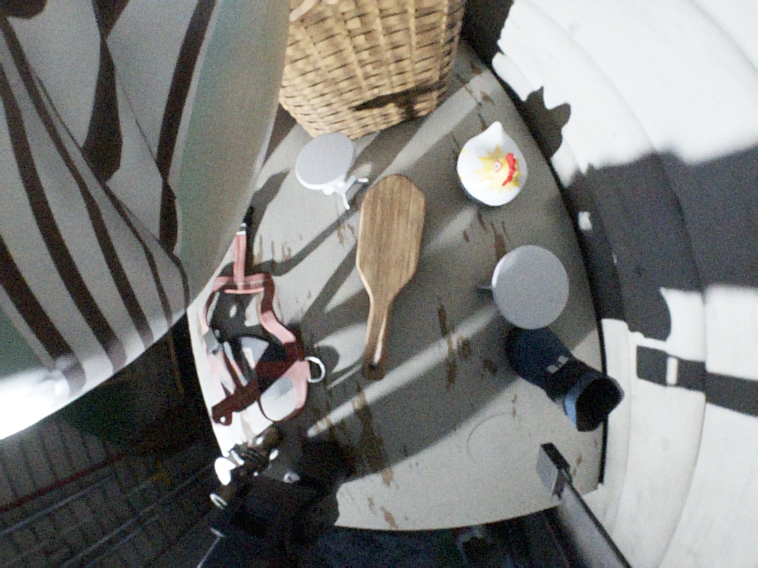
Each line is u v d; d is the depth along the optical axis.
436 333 0.202
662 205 0.084
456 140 0.213
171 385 0.874
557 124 0.156
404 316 0.209
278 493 0.114
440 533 0.616
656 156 0.078
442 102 0.220
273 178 0.258
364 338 0.215
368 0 0.079
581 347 0.169
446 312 0.201
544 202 0.189
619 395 0.092
